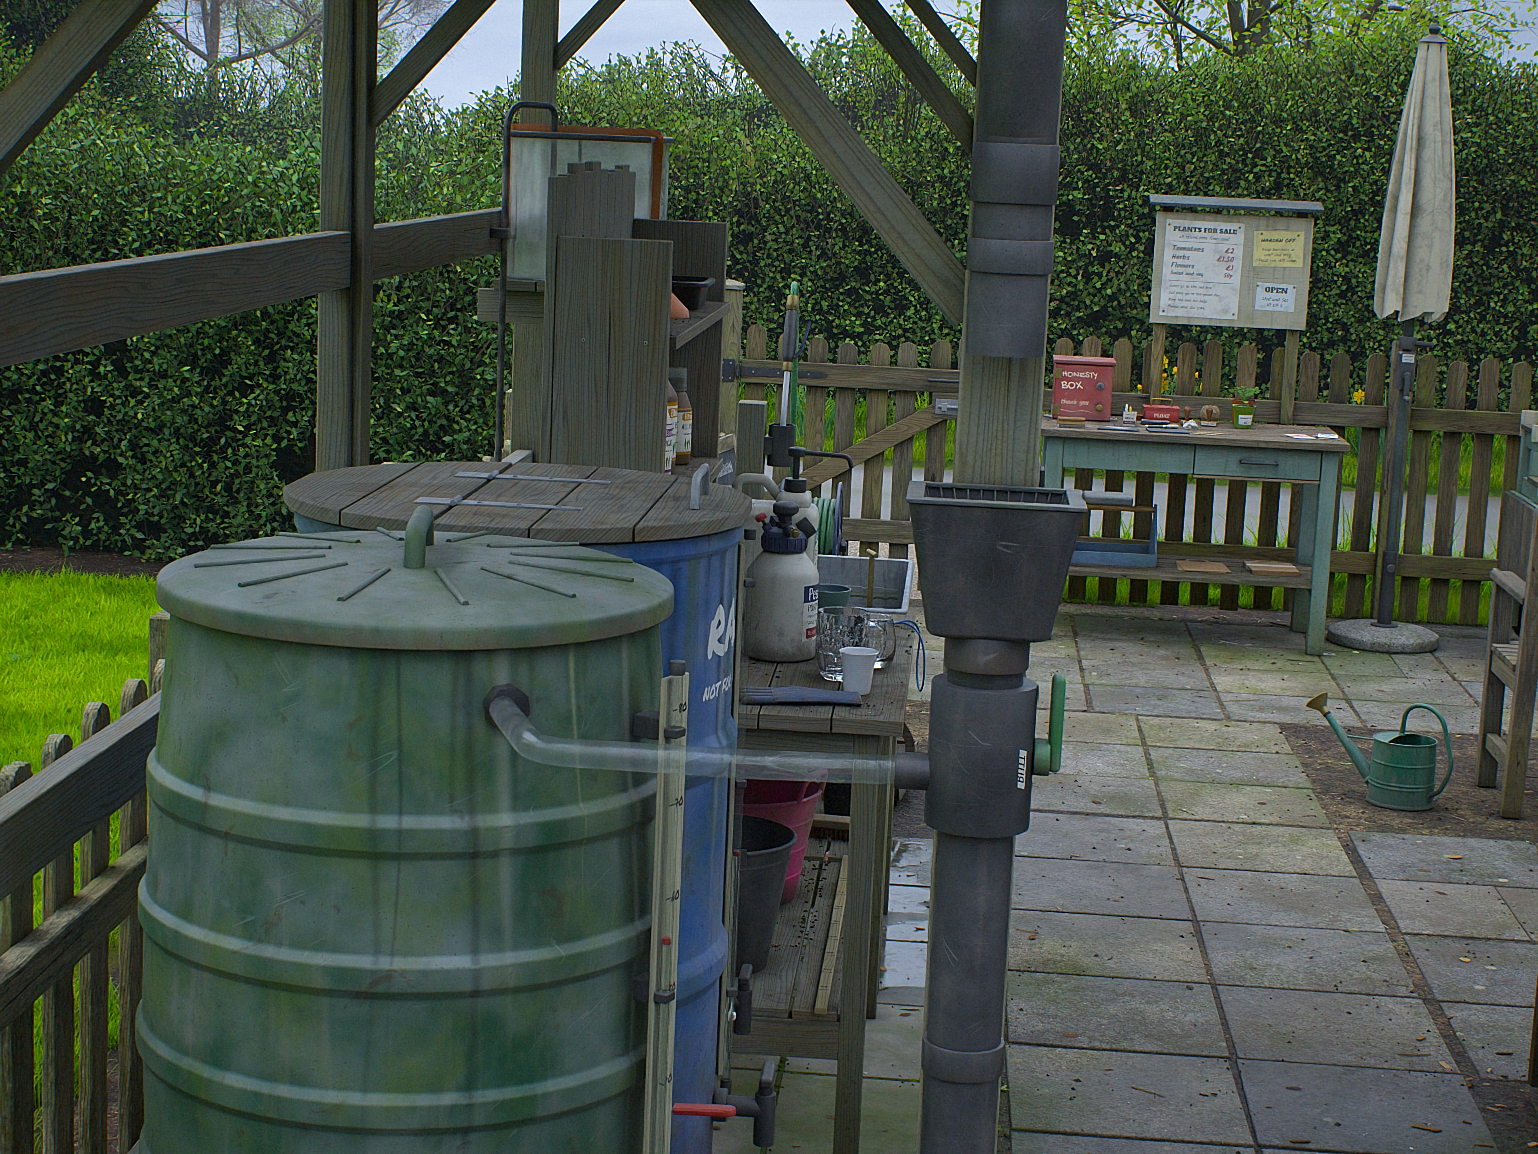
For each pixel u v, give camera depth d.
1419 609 10.644
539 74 6.112
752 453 6.659
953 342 17.152
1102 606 10.658
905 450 10.429
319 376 4.346
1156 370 10.275
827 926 5.082
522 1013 2.629
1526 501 9.843
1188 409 10.025
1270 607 10.465
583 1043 2.682
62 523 10.858
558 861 2.632
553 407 4.426
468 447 10.601
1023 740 2.302
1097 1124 5.009
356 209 4.296
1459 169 16.562
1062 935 6.198
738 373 10.381
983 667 2.281
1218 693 9.069
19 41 30.580
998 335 2.243
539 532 3.136
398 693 2.558
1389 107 16.496
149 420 10.589
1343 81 16.333
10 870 2.878
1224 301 10.191
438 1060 2.603
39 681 8.307
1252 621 10.489
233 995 2.625
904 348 10.363
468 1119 2.615
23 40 31.094
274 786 2.585
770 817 5.107
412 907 2.577
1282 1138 4.981
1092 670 9.355
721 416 10.435
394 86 4.276
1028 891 6.551
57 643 8.909
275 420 10.780
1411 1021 5.697
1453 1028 5.668
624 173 5.185
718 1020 3.674
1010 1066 5.305
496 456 5.617
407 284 10.461
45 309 2.888
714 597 3.333
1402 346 9.913
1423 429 10.266
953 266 2.339
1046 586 2.252
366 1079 2.598
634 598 2.703
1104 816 7.339
